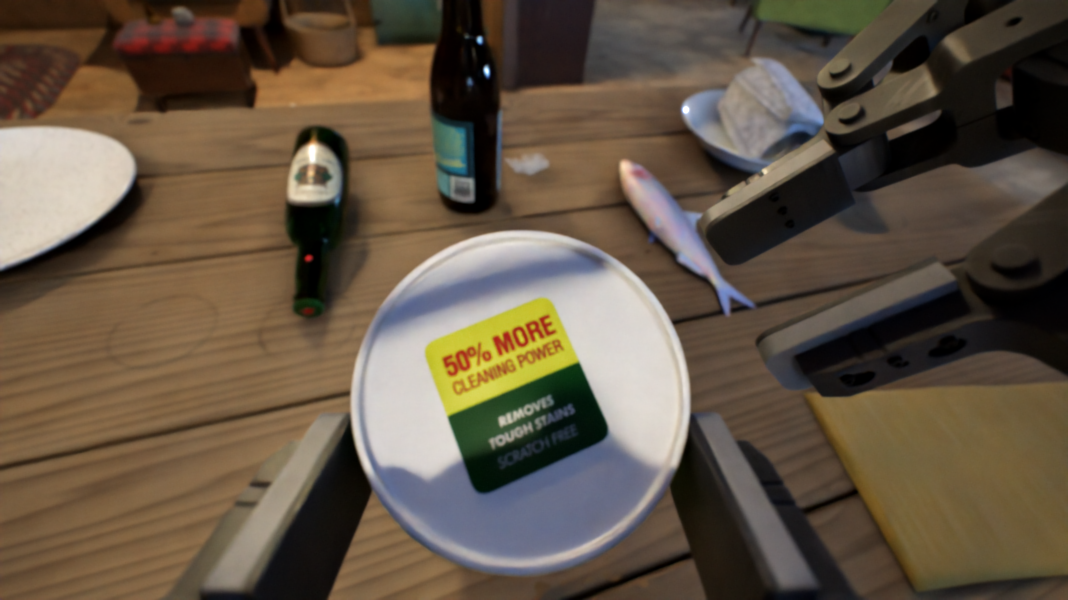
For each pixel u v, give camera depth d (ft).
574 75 8.454
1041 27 0.288
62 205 1.477
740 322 1.434
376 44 9.057
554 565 0.255
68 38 7.984
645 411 0.286
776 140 1.874
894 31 0.383
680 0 13.433
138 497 0.943
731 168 2.087
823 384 0.321
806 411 1.232
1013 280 0.249
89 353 1.157
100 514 0.915
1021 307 0.254
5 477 0.946
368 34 9.381
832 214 0.419
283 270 1.410
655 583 0.921
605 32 10.828
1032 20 0.294
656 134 2.261
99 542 0.883
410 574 0.893
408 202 1.699
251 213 1.577
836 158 0.373
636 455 0.279
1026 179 7.613
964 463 1.154
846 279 1.624
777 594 0.186
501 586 0.893
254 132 1.930
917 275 0.285
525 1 7.274
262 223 1.547
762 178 0.407
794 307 1.502
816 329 0.311
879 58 0.384
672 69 9.581
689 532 0.278
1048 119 0.310
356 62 8.387
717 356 1.333
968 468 1.145
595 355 0.295
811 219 0.422
